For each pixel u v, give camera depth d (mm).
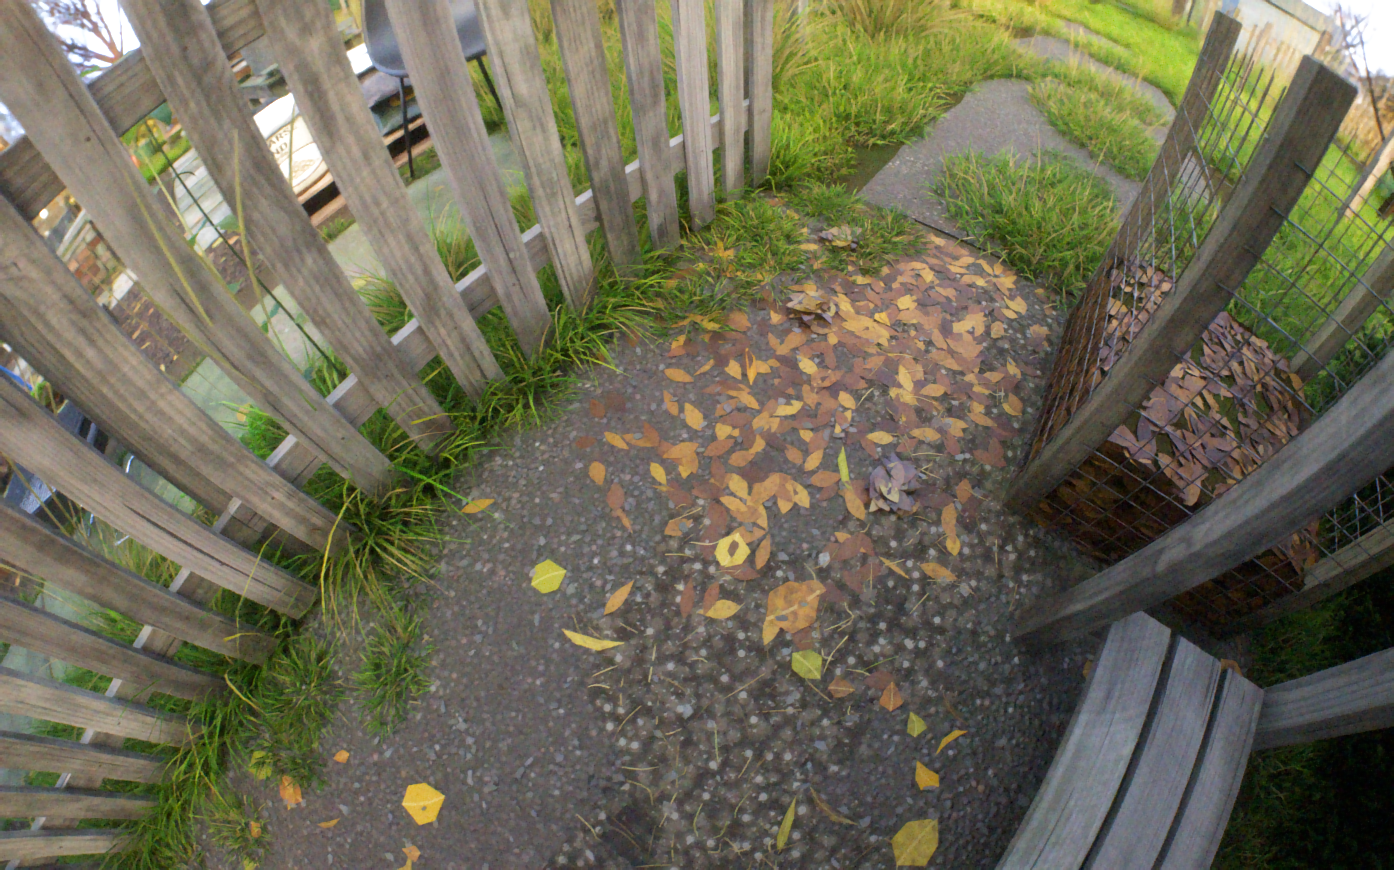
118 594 349
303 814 519
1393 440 143
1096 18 3588
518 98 595
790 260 1126
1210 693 420
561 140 1456
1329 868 255
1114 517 637
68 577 274
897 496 786
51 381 241
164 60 203
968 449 850
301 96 358
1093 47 2630
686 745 621
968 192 1252
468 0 1157
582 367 979
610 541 787
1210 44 403
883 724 623
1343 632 504
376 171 491
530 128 642
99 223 224
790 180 1289
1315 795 349
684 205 1230
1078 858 351
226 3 226
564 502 825
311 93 366
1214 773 362
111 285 1626
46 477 236
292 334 1105
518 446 887
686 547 778
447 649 692
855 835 542
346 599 730
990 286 1078
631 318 1038
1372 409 156
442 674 670
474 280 731
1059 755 426
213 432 445
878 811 558
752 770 598
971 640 677
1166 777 378
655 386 947
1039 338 986
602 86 697
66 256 1370
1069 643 656
